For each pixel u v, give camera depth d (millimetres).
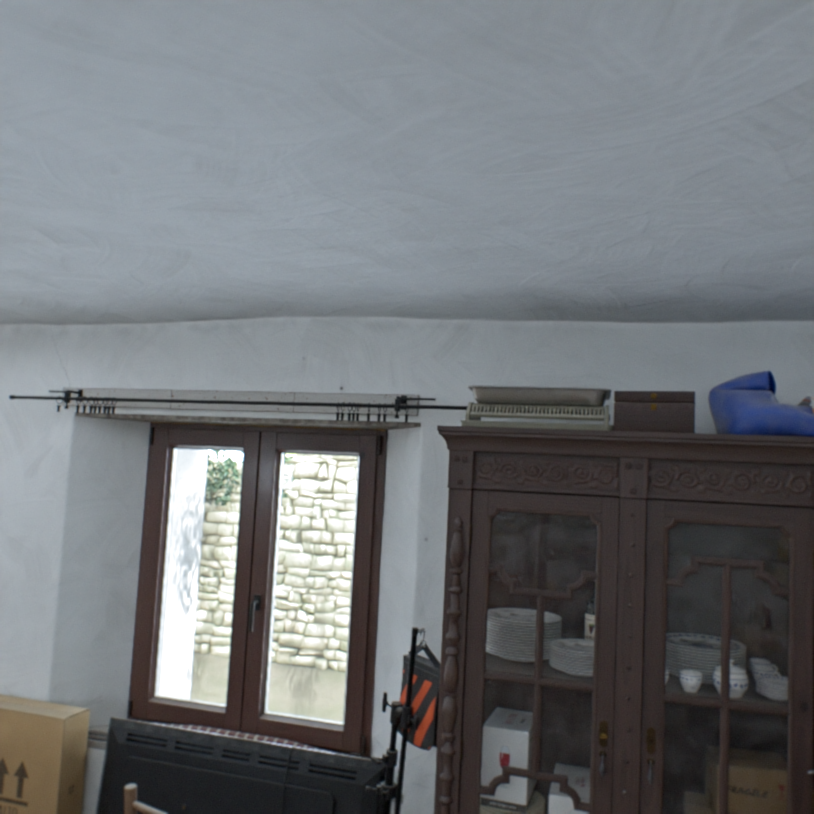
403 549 3007
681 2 956
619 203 1642
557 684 2291
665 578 2233
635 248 1909
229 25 1070
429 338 2975
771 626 2521
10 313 3298
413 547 2927
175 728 3118
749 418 2203
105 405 3249
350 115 1320
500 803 2434
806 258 1936
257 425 3416
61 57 1176
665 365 2717
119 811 3047
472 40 1071
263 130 1384
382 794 2548
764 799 2237
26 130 1444
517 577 2769
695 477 2233
